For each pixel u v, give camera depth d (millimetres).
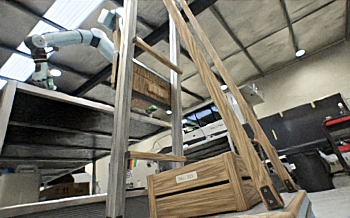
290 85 9092
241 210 524
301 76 8917
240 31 6856
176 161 1017
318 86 8423
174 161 1006
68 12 5272
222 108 577
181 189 639
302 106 5035
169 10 843
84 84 7998
